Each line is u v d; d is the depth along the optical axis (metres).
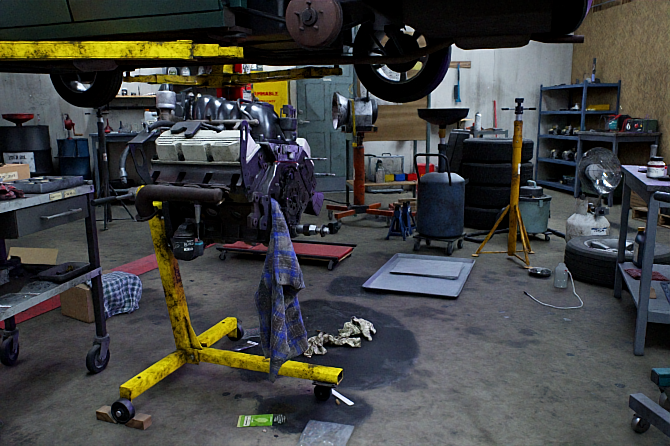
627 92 7.030
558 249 4.576
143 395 2.259
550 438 1.935
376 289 3.529
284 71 4.335
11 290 2.140
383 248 4.665
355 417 2.081
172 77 4.805
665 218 5.425
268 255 1.991
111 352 2.671
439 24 2.814
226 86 4.962
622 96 7.126
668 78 6.346
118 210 6.645
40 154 6.712
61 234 5.333
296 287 1.990
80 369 2.495
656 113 6.553
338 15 2.372
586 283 3.668
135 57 2.598
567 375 2.395
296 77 4.234
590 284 3.646
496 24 2.832
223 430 2.003
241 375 2.423
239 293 3.531
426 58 3.727
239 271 4.024
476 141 5.263
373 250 4.600
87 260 4.368
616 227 5.414
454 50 7.846
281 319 1.989
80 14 2.728
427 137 6.062
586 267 3.642
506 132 5.877
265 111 2.055
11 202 1.910
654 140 6.498
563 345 2.702
